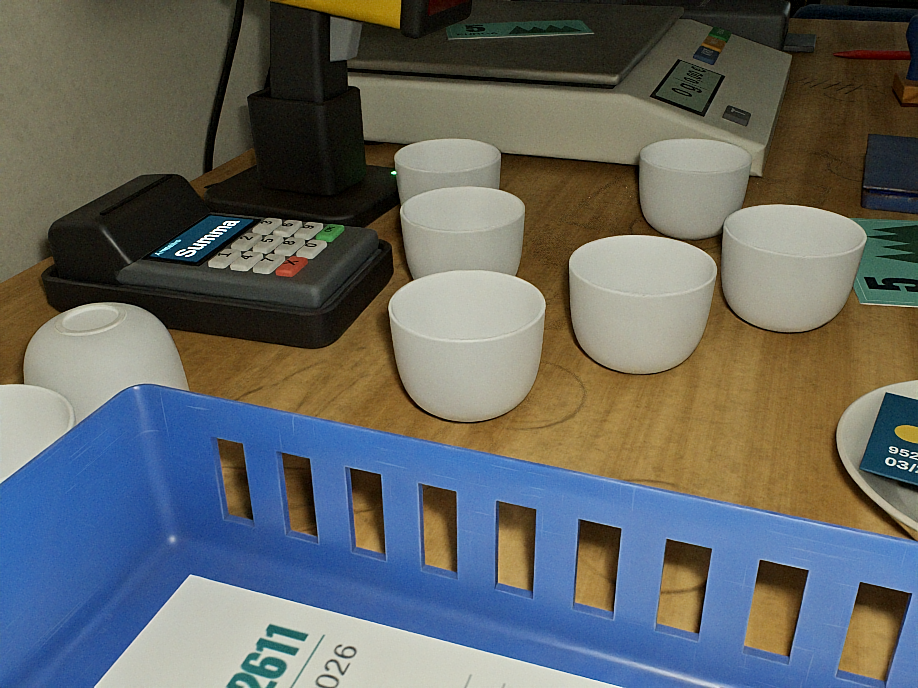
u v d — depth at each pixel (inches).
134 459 11.46
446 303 15.62
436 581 10.92
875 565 8.67
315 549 11.45
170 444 11.58
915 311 17.88
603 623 10.24
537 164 26.39
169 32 27.23
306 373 16.40
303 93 21.79
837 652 9.26
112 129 25.63
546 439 14.43
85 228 17.65
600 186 24.62
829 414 14.84
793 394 15.38
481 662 10.21
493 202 19.06
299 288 16.76
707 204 19.95
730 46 31.51
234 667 10.23
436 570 10.92
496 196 18.97
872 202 22.49
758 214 17.77
